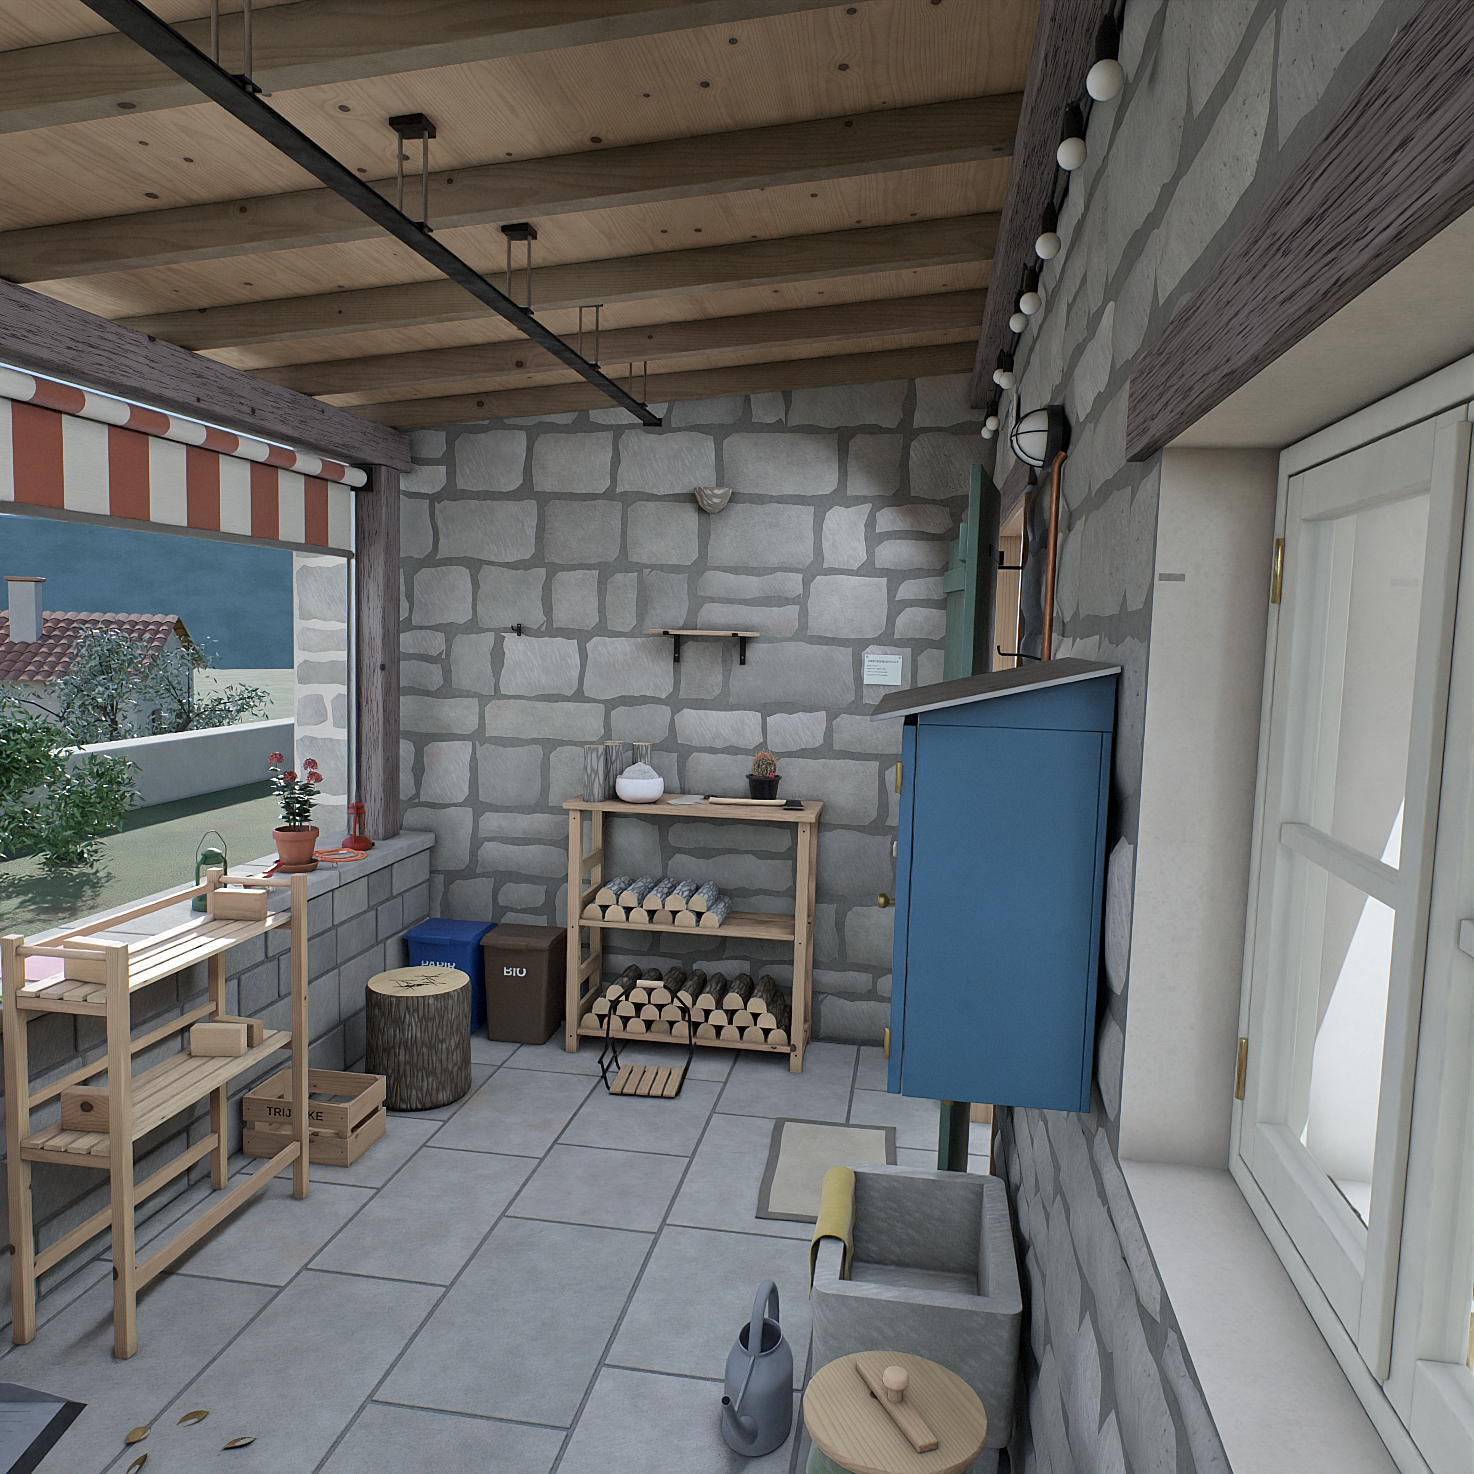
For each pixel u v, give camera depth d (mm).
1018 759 1442
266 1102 3650
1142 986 1344
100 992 2627
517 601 4901
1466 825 807
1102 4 1611
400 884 4772
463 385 4532
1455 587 829
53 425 3074
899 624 4667
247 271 3100
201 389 3489
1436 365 876
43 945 2718
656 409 4739
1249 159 956
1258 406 1048
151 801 10271
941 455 4577
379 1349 2731
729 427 4710
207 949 2986
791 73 2210
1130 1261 1206
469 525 4906
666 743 4870
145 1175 3242
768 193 2793
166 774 10459
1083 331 2016
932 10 2018
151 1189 3148
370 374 4029
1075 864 1442
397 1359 2703
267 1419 2483
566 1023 4639
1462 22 529
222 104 1739
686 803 4568
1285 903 1228
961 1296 2047
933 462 4586
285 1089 3889
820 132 2412
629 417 4763
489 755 4982
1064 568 2075
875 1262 2517
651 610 4824
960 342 4358
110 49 1926
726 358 4373
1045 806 1441
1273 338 817
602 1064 4253
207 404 3521
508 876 5034
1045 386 2576
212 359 3542
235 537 3890
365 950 4512
